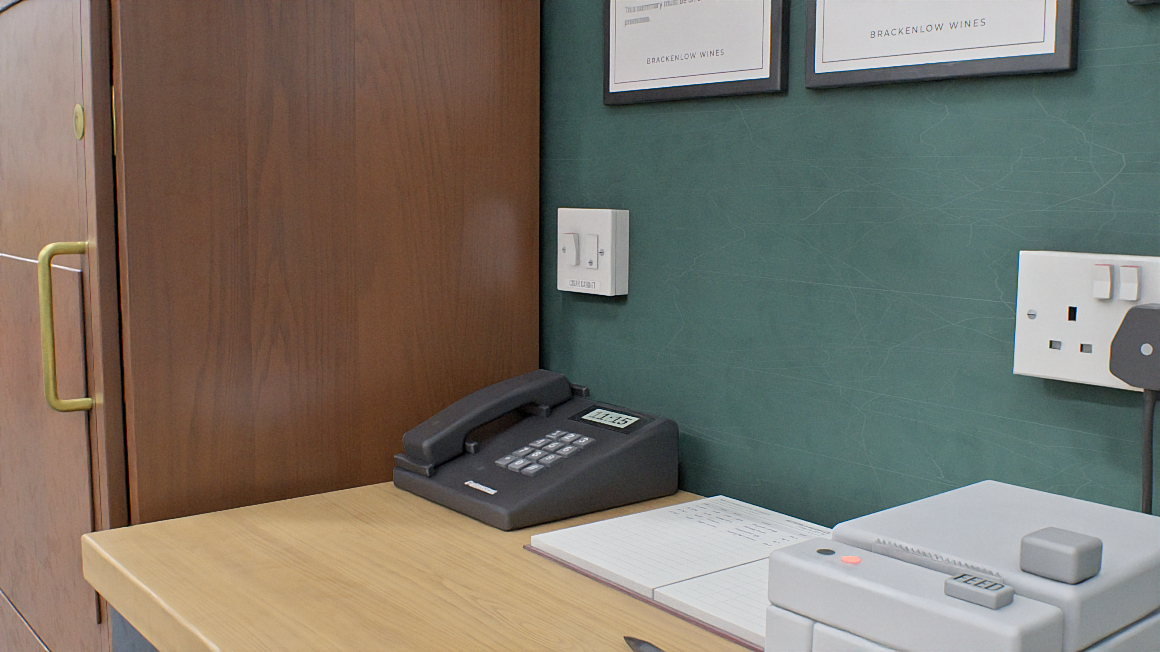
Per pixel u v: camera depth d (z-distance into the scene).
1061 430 0.794
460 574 0.831
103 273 0.959
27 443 1.193
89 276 0.977
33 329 1.134
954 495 0.586
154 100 0.948
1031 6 0.775
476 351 1.184
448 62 1.127
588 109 1.173
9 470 1.275
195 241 0.984
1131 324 0.692
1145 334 0.686
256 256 1.021
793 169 0.968
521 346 1.221
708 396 1.067
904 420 0.898
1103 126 0.754
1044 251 0.787
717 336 1.053
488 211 1.176
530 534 0.930
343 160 1.066
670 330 1.101
